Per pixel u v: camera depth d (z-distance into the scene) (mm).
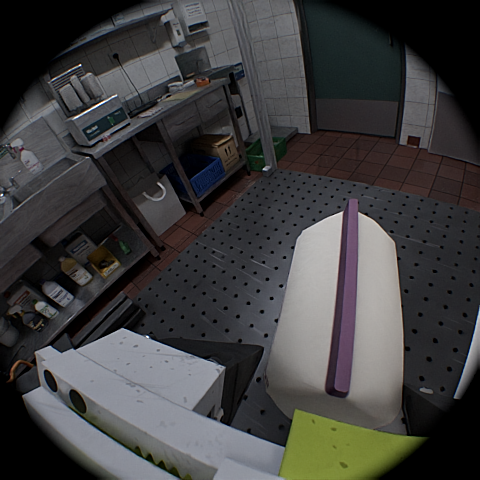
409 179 1651
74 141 1601
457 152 1602
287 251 392
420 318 263
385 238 144
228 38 2173
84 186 1222
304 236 170
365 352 97
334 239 142
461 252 299
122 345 72
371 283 118
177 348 81
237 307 346
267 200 502
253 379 274
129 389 53
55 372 53
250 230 453
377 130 2116
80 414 50
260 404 253
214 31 2036
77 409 50
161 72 1872
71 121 1236
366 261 127
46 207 1116
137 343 75
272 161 552
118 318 346
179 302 382
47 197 1103
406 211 378
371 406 87
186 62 1977
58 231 1257
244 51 394
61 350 320
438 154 1734
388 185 1669
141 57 1704
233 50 2273
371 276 121
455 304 258
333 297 116
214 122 2471
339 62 1900
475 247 296
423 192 1526
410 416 85
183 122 1546
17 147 1335
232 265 405
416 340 248
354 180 1811
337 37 1744
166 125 1507
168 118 1497
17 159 1364
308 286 131
